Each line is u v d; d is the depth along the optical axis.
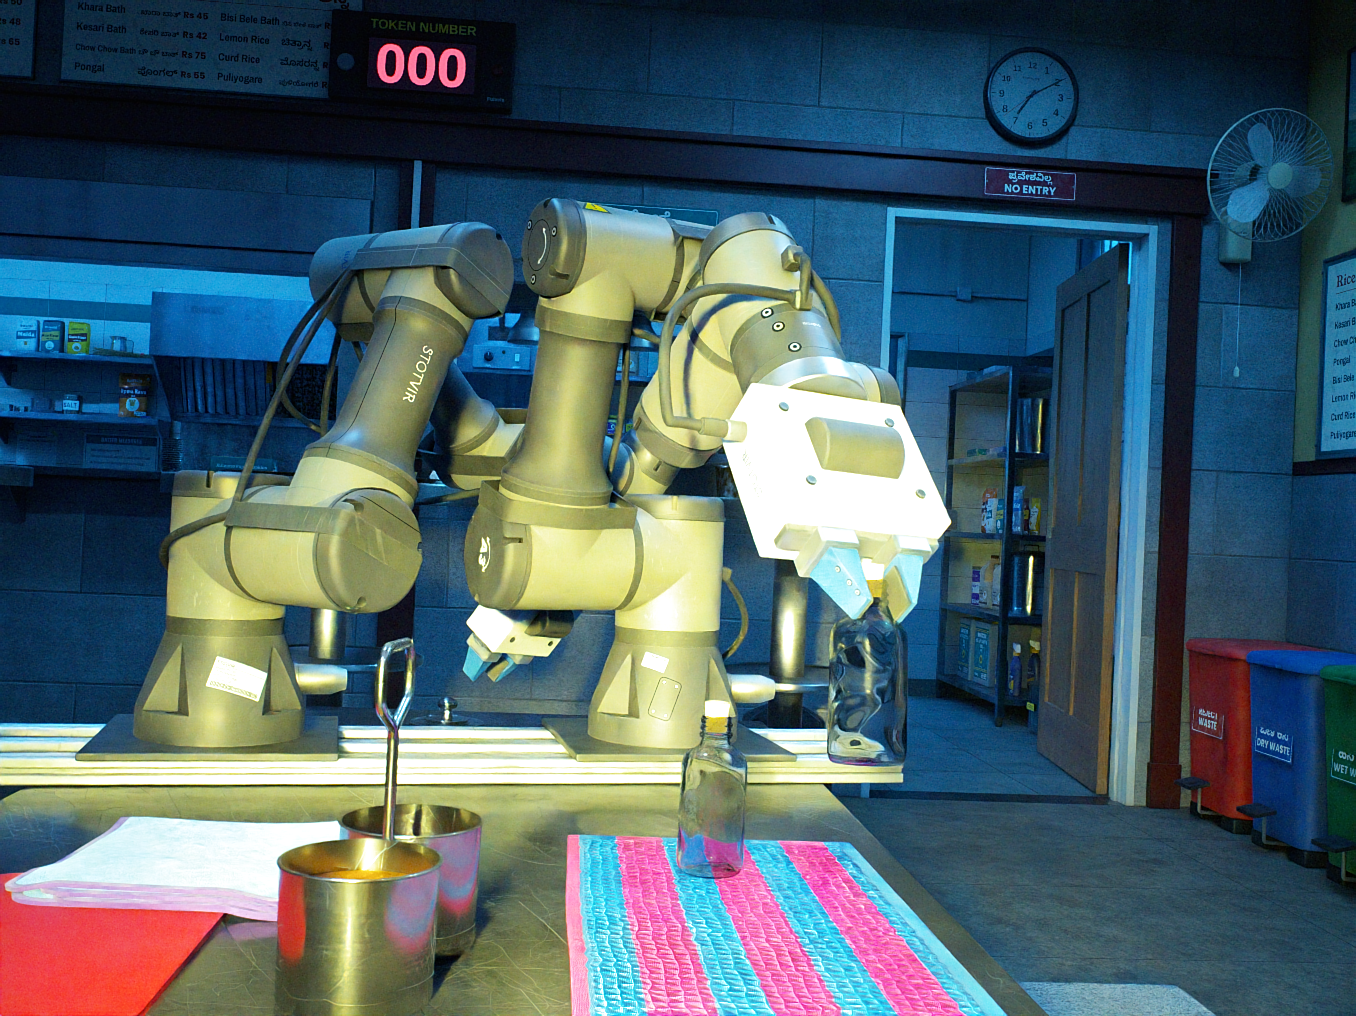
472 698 4.593
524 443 1.047
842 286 4.718
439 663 4.581
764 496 0.690
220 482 1.010
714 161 4.632
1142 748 4.796
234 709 0.996
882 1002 0.588
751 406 0.712
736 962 0.632
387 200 4.583
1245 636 4.834
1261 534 4.843
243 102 4.475
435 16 4.604
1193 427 4.826
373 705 4.532
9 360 7.217
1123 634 4.875
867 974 0.624
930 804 4.646
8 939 0.614
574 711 4.620
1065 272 7.204
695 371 0.829
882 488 0.698
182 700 1.001
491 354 6.793
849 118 4.727
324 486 0.955
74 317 7.293
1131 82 4.820
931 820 4.389
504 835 0.870
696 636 1.105
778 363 0.740
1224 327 4.840
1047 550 5.847
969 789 4.952
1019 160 4.707
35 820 0.851
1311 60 4.877
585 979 0.599
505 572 1.018
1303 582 4.754
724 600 4.670
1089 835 4.277
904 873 0.821
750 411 0.713
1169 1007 1.438
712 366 0.821
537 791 1.012
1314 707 3.959
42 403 7.086
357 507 0.943
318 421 7.234
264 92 4.534
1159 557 4.791
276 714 1.017
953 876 3.687
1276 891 3.689
